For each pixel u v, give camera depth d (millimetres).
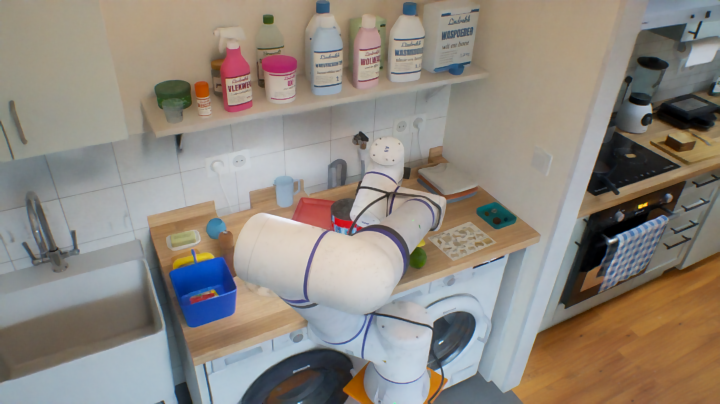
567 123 1776
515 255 2137
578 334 2814
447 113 2368
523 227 2048
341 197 2169
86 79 1346
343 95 1786
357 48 1757
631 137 2725
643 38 2757
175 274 1625
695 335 2834
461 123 2295
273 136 2011
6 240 1732
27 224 1738
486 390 2506
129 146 1766
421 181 2256
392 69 1871
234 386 1754
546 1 1731
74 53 1302
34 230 1513
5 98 1280
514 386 2517
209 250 1865
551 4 1716
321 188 2256
